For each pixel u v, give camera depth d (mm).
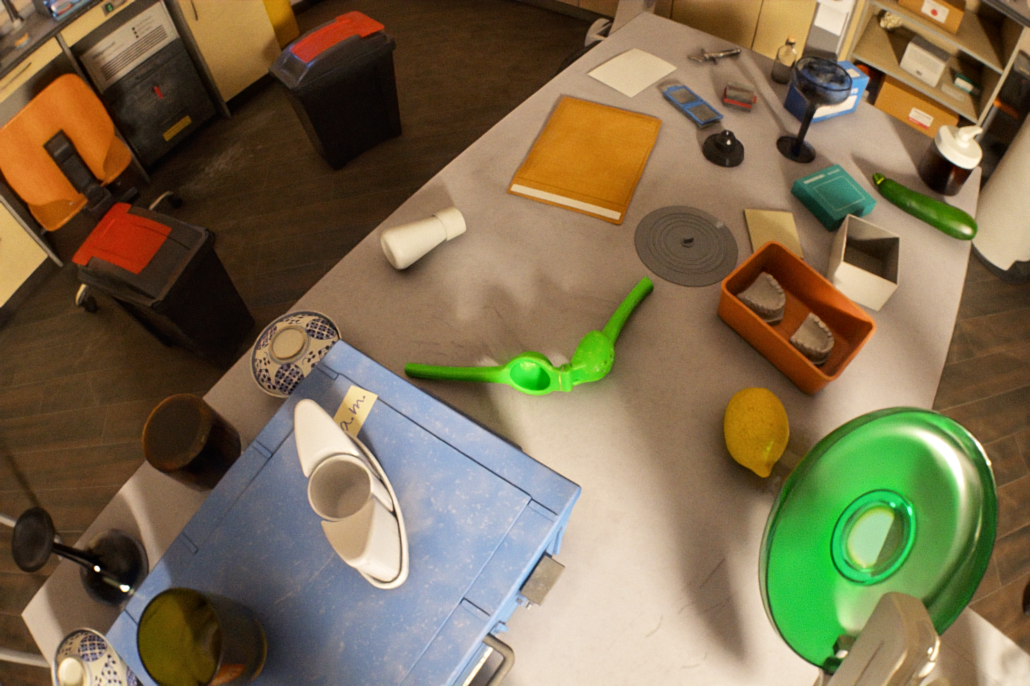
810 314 663
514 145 896
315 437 391
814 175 797
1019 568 1191
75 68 1651
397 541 413
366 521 358
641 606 543
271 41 2335
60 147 1242
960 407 1473
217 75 2210
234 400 693
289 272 1898
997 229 1629
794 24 1908
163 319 1429
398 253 734
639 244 773
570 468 624
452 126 2231
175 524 611
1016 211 1514
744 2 1978
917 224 774
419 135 2216
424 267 779
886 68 1796
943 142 746
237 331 1712
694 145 876
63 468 1564
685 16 2211
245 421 677
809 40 932
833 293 652
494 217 817
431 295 754
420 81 2423
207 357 1632
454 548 429
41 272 1996
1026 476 1327
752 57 1014
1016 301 1650
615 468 620
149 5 1815
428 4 2836
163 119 2148
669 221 789
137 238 1364
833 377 588
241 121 2403
